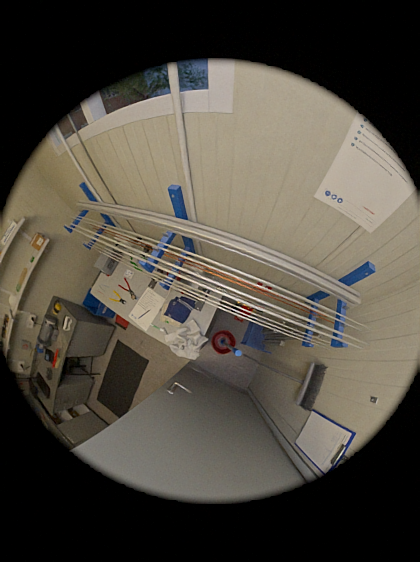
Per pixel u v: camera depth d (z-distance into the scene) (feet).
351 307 1.949
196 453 1.021
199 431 1.528
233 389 4.609
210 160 1.039
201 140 0.875
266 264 1.542
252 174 1.027
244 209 1.425
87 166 1.403
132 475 0.393
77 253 4.414
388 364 0.793
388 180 0.403
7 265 1.584
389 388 0.605
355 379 1.201
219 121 0.682
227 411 2.628
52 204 2.597
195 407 2.251
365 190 0.600
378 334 1.160
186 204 1.692
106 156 1.198
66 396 3.003
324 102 0.280
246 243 1.521
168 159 1.138
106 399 4.711
